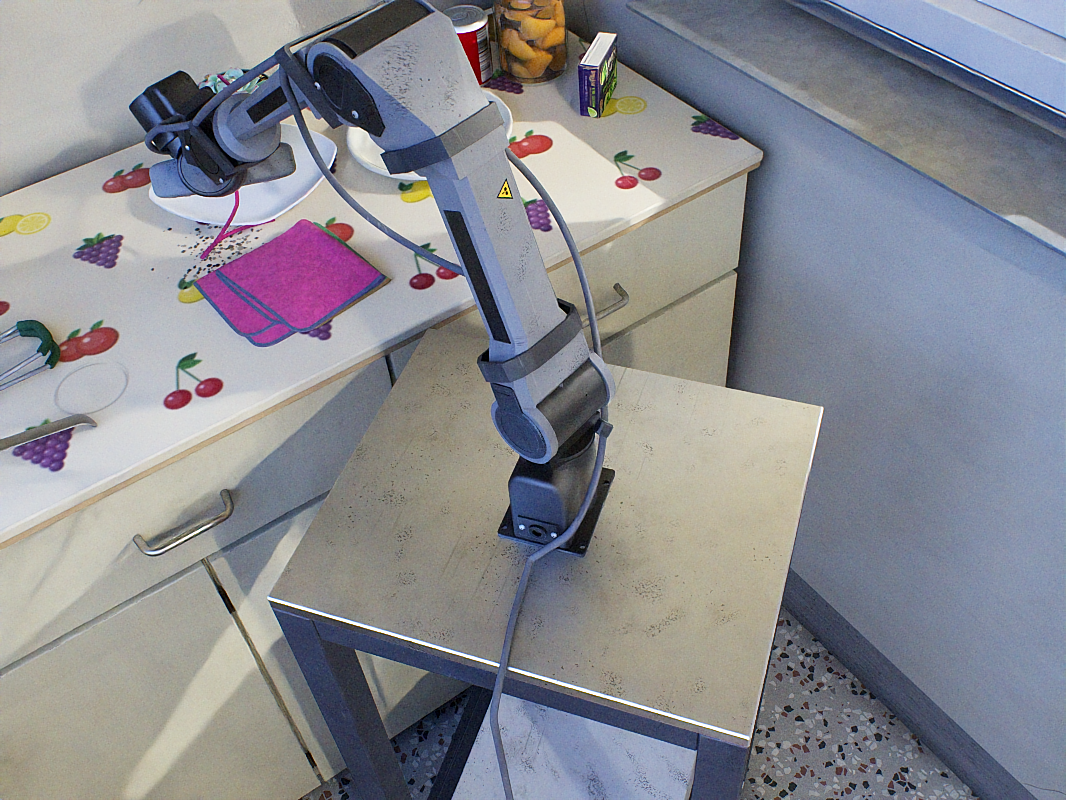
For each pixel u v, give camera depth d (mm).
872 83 1155
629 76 1382
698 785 830
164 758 1291
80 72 1274
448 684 1609
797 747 1621
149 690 1197
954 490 1270
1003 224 1022
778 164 1262
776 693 1685
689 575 840
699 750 783
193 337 1082
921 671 1522
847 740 1623
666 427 949
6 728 1096
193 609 1159
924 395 1235
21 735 1116
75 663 1100
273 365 1045
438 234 1174
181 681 1221
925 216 1102
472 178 680
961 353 1152
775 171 1273
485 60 1362
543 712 1347
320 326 1081
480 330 1163
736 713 757
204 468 1042
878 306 1230
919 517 1354
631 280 1271
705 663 785
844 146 1154
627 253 1235
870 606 1556
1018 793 1459
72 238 1214
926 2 1126
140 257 1181
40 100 1266
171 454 984
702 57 1288
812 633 1749
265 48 1396
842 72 1175
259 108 799
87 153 1339
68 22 1232
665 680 778
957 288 1112
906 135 1083
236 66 1387
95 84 1293
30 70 1239
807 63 1193
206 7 1317
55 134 1301
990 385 1138
